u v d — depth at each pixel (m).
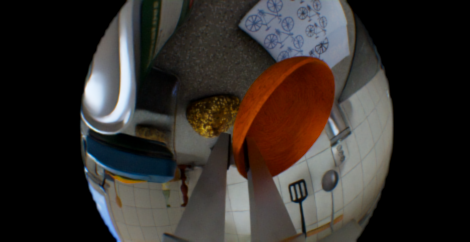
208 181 0.052
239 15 0.078
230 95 0.188
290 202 0.366
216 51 0.113
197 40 0.094
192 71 0.128
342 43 0.078
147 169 0.057
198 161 0.538
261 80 0.052
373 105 0.160
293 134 0.130
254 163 0.070
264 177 0.061
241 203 0.488
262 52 0.125
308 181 0.352
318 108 0.099
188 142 0.313
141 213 0.374
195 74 0.133
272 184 0.058
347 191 0.212
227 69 0.141
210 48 0.107
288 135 0.132
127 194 0.344
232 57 0.125
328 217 0.228
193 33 0.085
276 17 0.072
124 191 0.330
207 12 0.068
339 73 0.163
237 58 0.128
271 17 0.072
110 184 0.222
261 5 0.060
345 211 0.174
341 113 0.224
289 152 0.129
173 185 0.765
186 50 0.099
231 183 0.554
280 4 0.055
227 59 0.127
